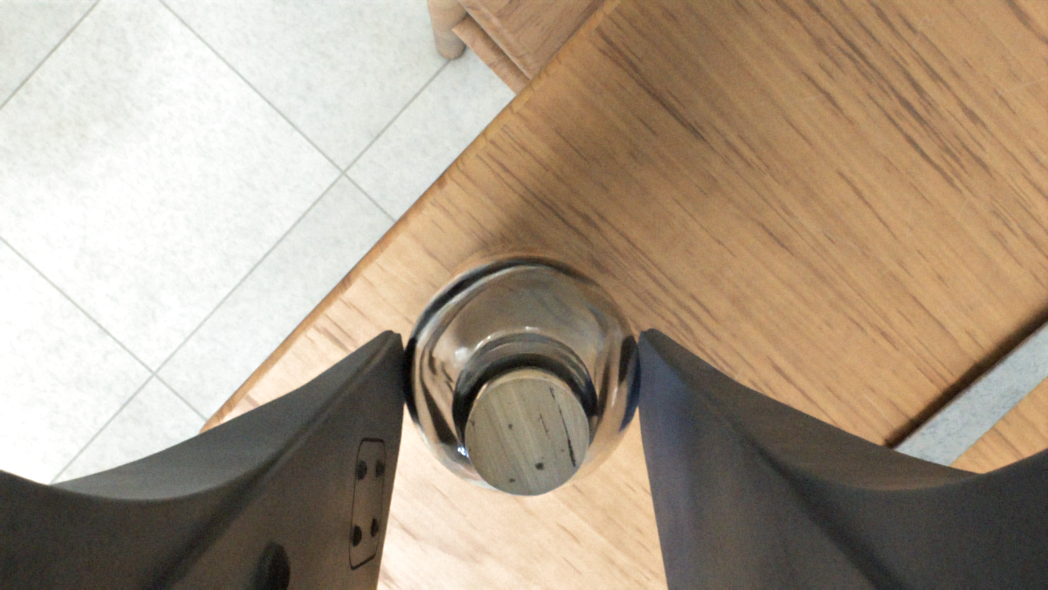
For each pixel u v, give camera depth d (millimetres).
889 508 55
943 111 204
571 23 476
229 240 930
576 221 203
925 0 201
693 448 104
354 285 202
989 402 206
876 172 204
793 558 71
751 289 206
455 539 209
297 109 919
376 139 925
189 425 948
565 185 202
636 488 210
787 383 209
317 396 99
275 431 86
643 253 204
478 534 209
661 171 202
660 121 201
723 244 205
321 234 933
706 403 98
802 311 207
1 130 910
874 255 206
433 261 202
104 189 919
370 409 115
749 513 82
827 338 208
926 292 208
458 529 209
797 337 208
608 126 201
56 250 924
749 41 200
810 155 203
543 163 201
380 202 932
